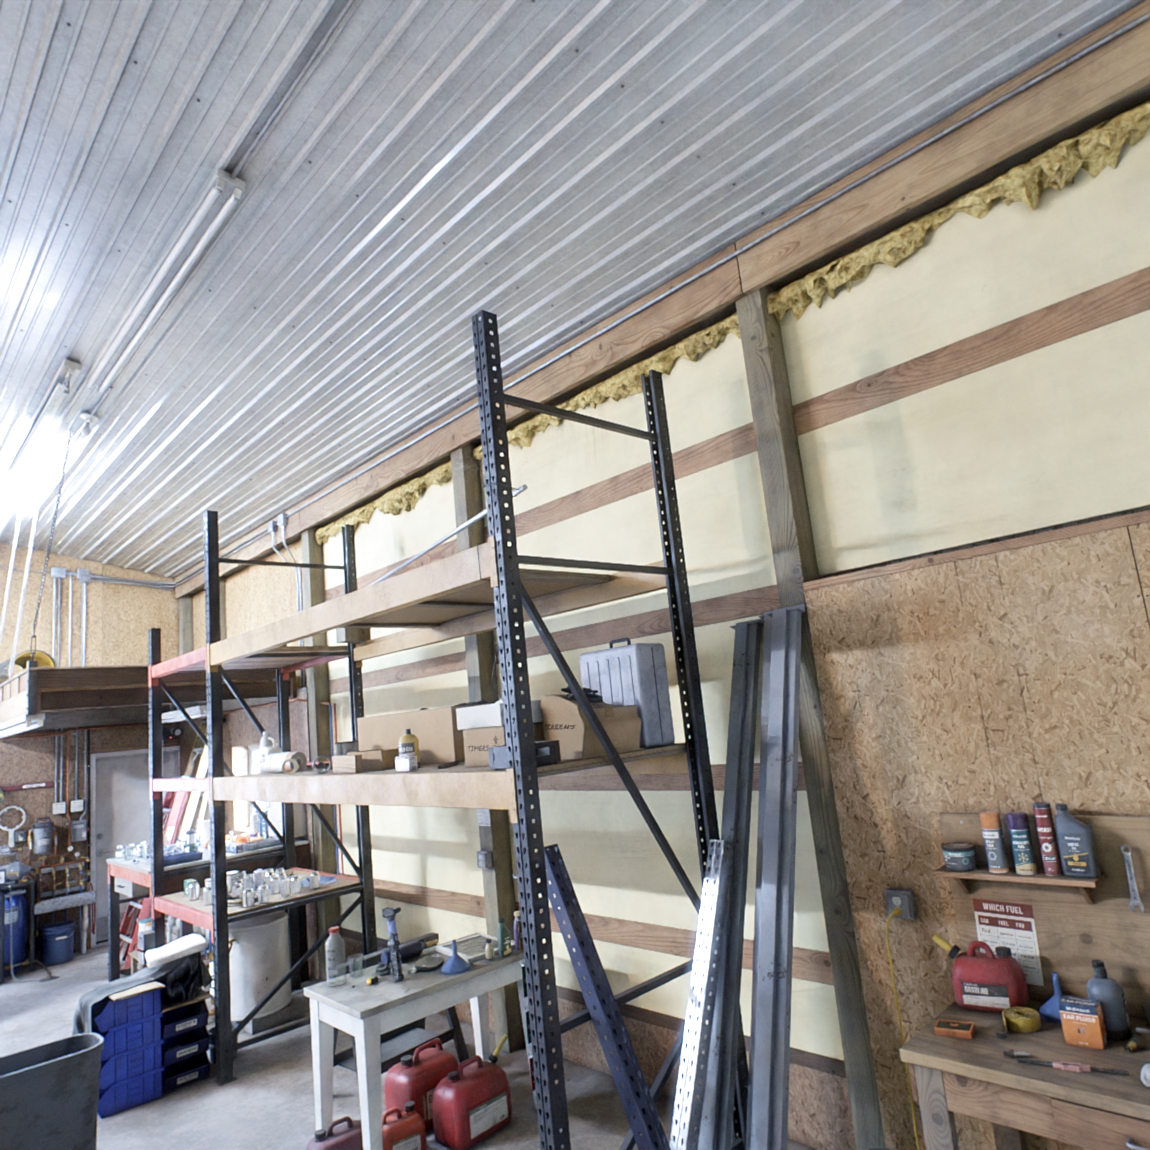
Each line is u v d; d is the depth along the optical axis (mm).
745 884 3279
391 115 3125
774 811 3113
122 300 4343
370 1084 3431
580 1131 3772
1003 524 2996
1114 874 2530
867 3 2628
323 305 4331
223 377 5108
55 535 8311
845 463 3484
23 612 8579
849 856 3225
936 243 3230
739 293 3721
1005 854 2703
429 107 3084
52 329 4631
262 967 5569
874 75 2886
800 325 3680
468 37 2795
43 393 5375
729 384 3962
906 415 3292
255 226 3756
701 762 3478
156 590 9573
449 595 4005
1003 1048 2361
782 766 3172
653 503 4296
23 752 8337
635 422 4422
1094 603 2635
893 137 3147
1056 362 2887
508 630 2869
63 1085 3372
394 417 5566
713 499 4002
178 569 9331
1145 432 2676
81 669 5972
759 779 3381
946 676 2978
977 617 2906
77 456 6314
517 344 4640
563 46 2800
